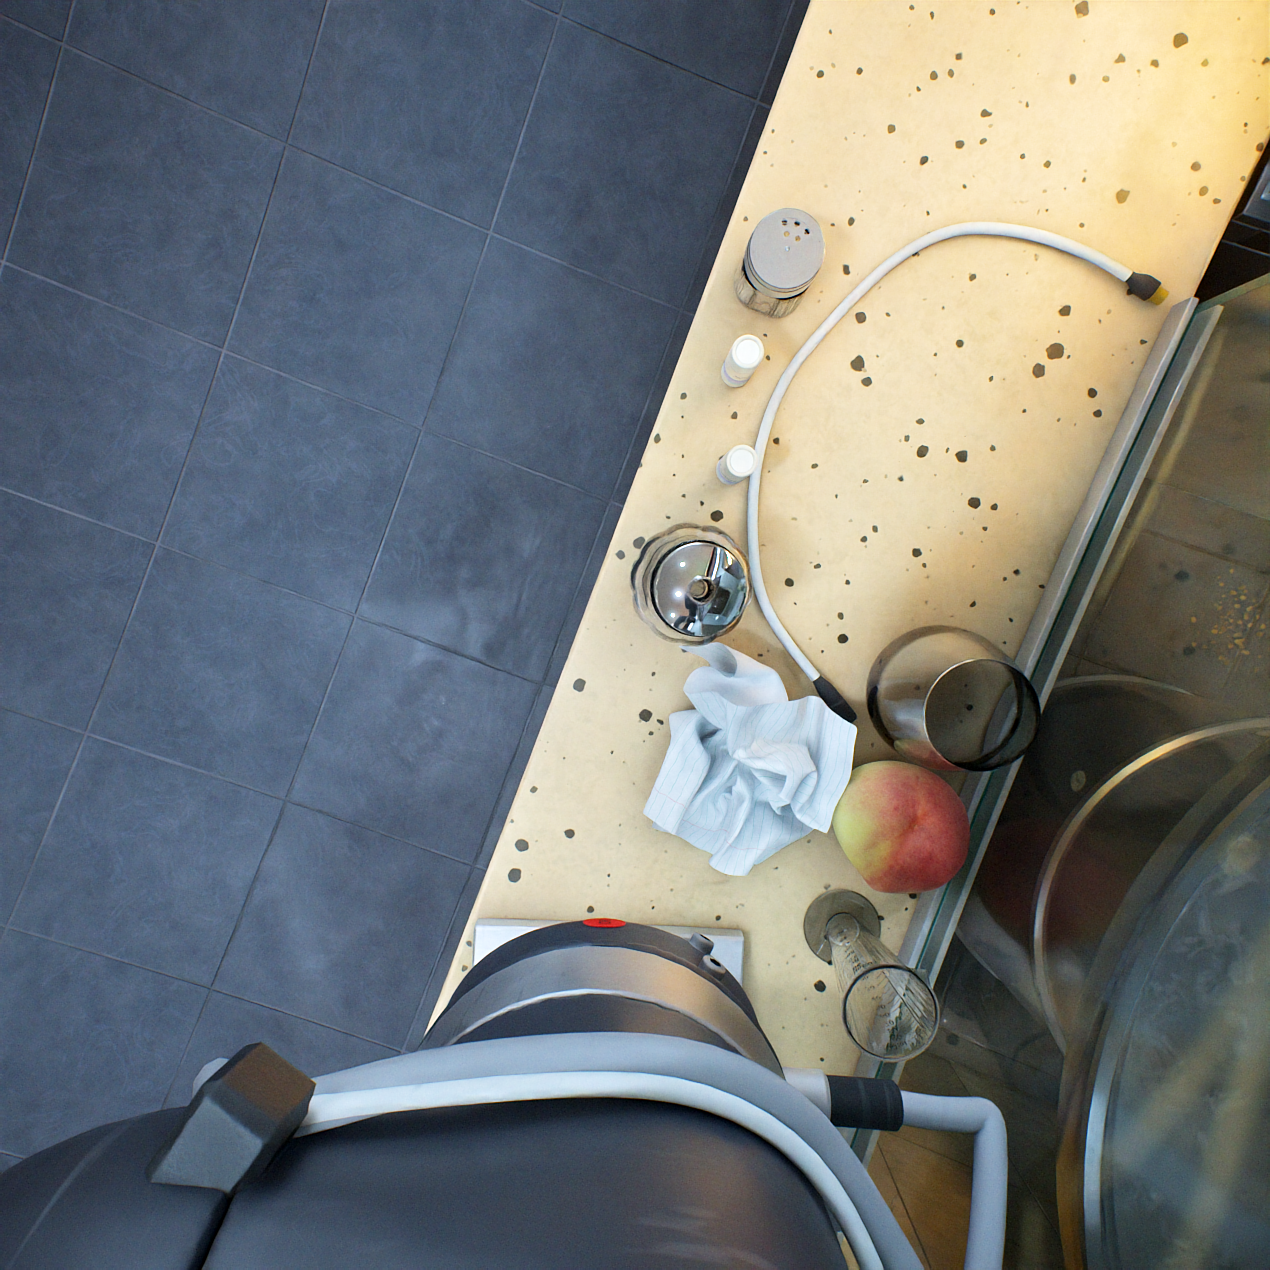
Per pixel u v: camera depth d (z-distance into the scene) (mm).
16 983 1557
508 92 1475
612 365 1502
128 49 1469
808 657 679
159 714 1532
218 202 1482
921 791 619
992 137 658
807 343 659
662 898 690
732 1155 136
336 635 1526
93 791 1539
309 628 1525
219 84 1472
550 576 1523
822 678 672
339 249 1488
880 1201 154
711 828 674
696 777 654
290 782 1541
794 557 674
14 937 1552
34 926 1551
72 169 1479
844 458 670
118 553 1515
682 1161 132
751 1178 133
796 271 593
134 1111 1572
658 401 1506
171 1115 142
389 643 1528
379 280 1491
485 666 1531
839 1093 217
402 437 1506
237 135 1477
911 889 624
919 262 662
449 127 1478
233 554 1516
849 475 671
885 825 616
